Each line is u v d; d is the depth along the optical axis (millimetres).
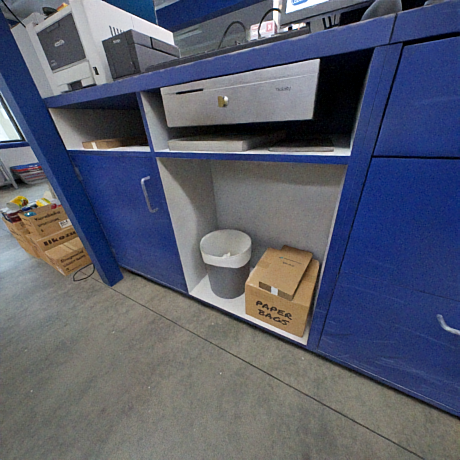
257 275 793
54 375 790
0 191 3453
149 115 596
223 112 468
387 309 501
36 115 782
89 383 758
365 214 423
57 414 680
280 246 953
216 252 1014
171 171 717
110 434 628
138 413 671
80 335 938
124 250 1095
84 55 616
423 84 300
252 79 407
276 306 726
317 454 567
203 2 3107
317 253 874
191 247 914
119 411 678
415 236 398
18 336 952
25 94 746
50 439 626
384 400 665
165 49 608
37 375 794
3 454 602
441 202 354
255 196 891
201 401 690
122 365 809
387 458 554
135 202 823
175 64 488
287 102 396
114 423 651
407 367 553
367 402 663
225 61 415
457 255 379
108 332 944
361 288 508
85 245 1085
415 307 464
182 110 518
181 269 894
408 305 470
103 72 616
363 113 348
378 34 298
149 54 566
